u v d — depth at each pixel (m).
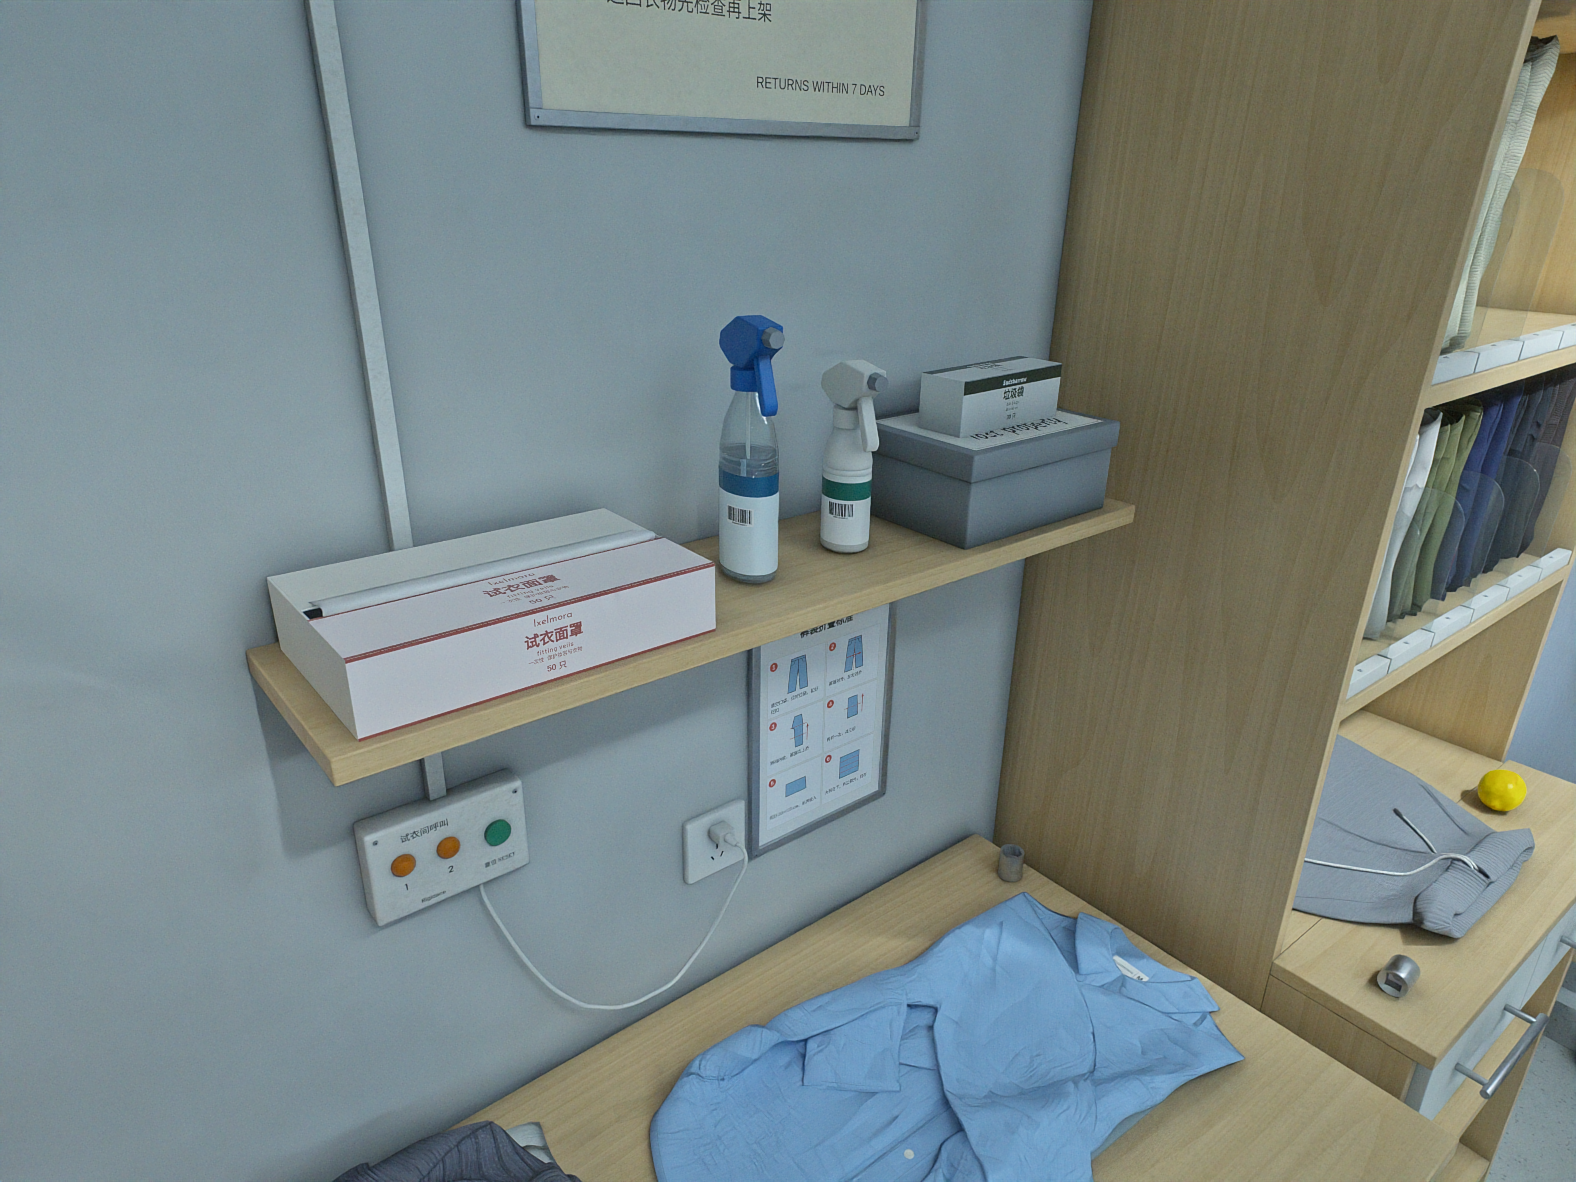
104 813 0.808
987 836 1.665
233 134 0.721
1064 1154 1.066
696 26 0.905
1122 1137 1.123
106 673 0.778
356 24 0.747
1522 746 1.960
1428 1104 1.279
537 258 0.884
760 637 0.903
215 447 0.774
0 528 0.710
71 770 0.784
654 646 0.845
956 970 1.302
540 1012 1.165
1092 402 1.336
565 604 0.777
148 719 0.806
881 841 1.482
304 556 0.840
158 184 0.704
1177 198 1.187
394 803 0.963
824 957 1.357
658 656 0.837
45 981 0.822
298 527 0.830
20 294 0.677
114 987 0.857
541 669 0.782
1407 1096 1.264
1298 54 1.057
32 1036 0.830
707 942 1.309
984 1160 1.039
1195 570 1.280
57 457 0.717
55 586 0.740
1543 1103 2.228
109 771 0.801
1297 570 1.181
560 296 0.908
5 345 0.681
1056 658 1.484
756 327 0.871
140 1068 0.893
